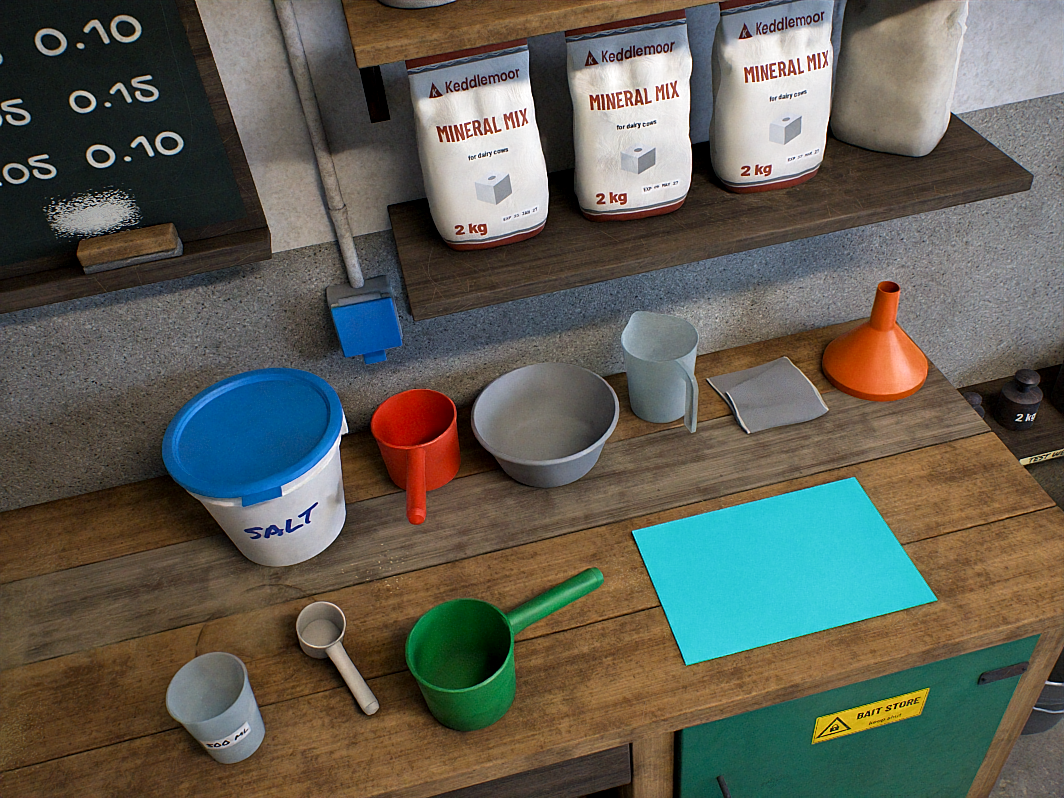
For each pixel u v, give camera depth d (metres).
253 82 1.160
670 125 1.140
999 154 1.249
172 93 1.130
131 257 1.212
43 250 1.220
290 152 1.227
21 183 1.159
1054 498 2.148
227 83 1.153
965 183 1.205
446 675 1.197
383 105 1.207
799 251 1.522
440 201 1.146
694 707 1.137
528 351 1.529
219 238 1.262
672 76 1.115
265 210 1.271
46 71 1.083
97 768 1.151
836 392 1.510
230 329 1.377
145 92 1.123
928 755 1.417
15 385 1.357
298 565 1.354
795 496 1.357
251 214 1.253
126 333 1.343
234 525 1.278
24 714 1.217
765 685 1.149
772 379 1.528
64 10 1.047
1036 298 1.715
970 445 1.402
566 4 0.943
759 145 1.182
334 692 1.198
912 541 1.288
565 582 1.159
